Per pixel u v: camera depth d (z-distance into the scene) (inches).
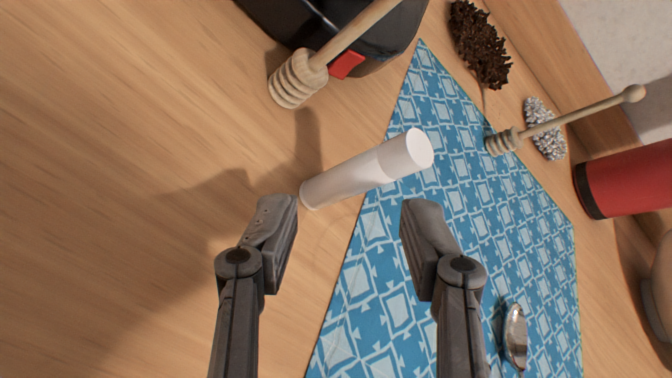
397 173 5.30
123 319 4.59
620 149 20.37
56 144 4.66
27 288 4.11
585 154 20.84
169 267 5.10
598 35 16.85
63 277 4.33
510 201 12.67
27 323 4.03
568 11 16.49
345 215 7.53
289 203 4.76
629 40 16.61
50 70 4.85
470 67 13.19
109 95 5.23
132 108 5.39
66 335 4.21
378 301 7.38
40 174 4.47
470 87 13.33
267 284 3.91
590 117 19.48
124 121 5.26
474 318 2.96
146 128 5.44
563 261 14.23
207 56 6.47
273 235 4.04
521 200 13.28
